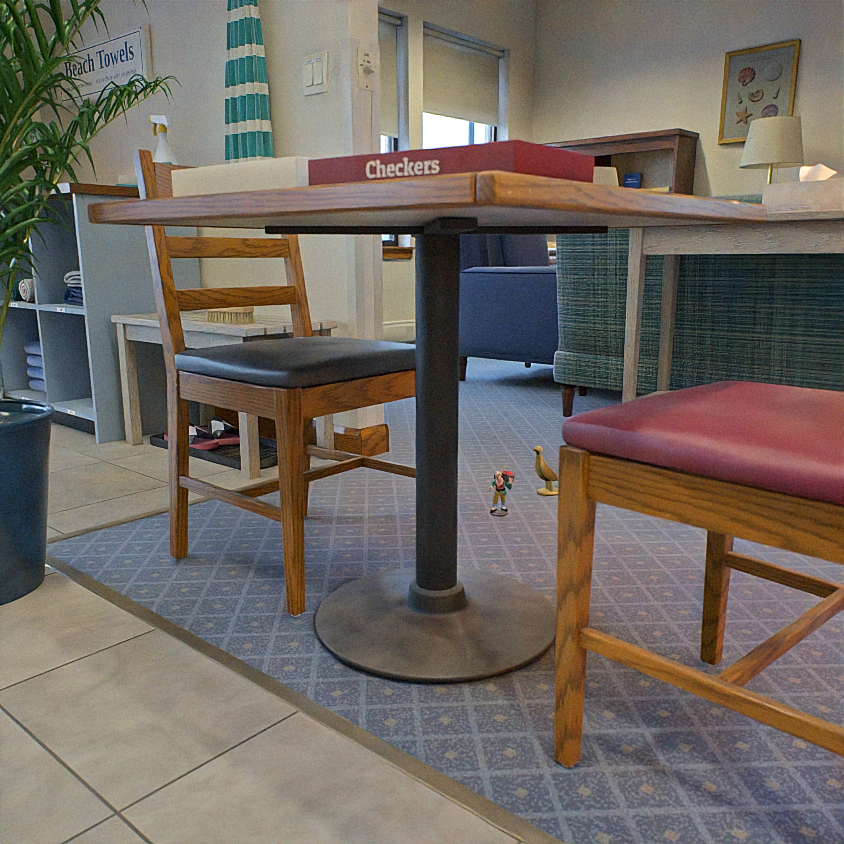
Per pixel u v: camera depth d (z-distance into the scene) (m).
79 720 1.162
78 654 1.351
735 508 0.828
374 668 1.264
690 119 5.770
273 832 0.937
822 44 5.151
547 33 6.418
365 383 1.533
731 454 0.808
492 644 1.325
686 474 0.863
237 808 0.977
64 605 1.539
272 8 2.559
